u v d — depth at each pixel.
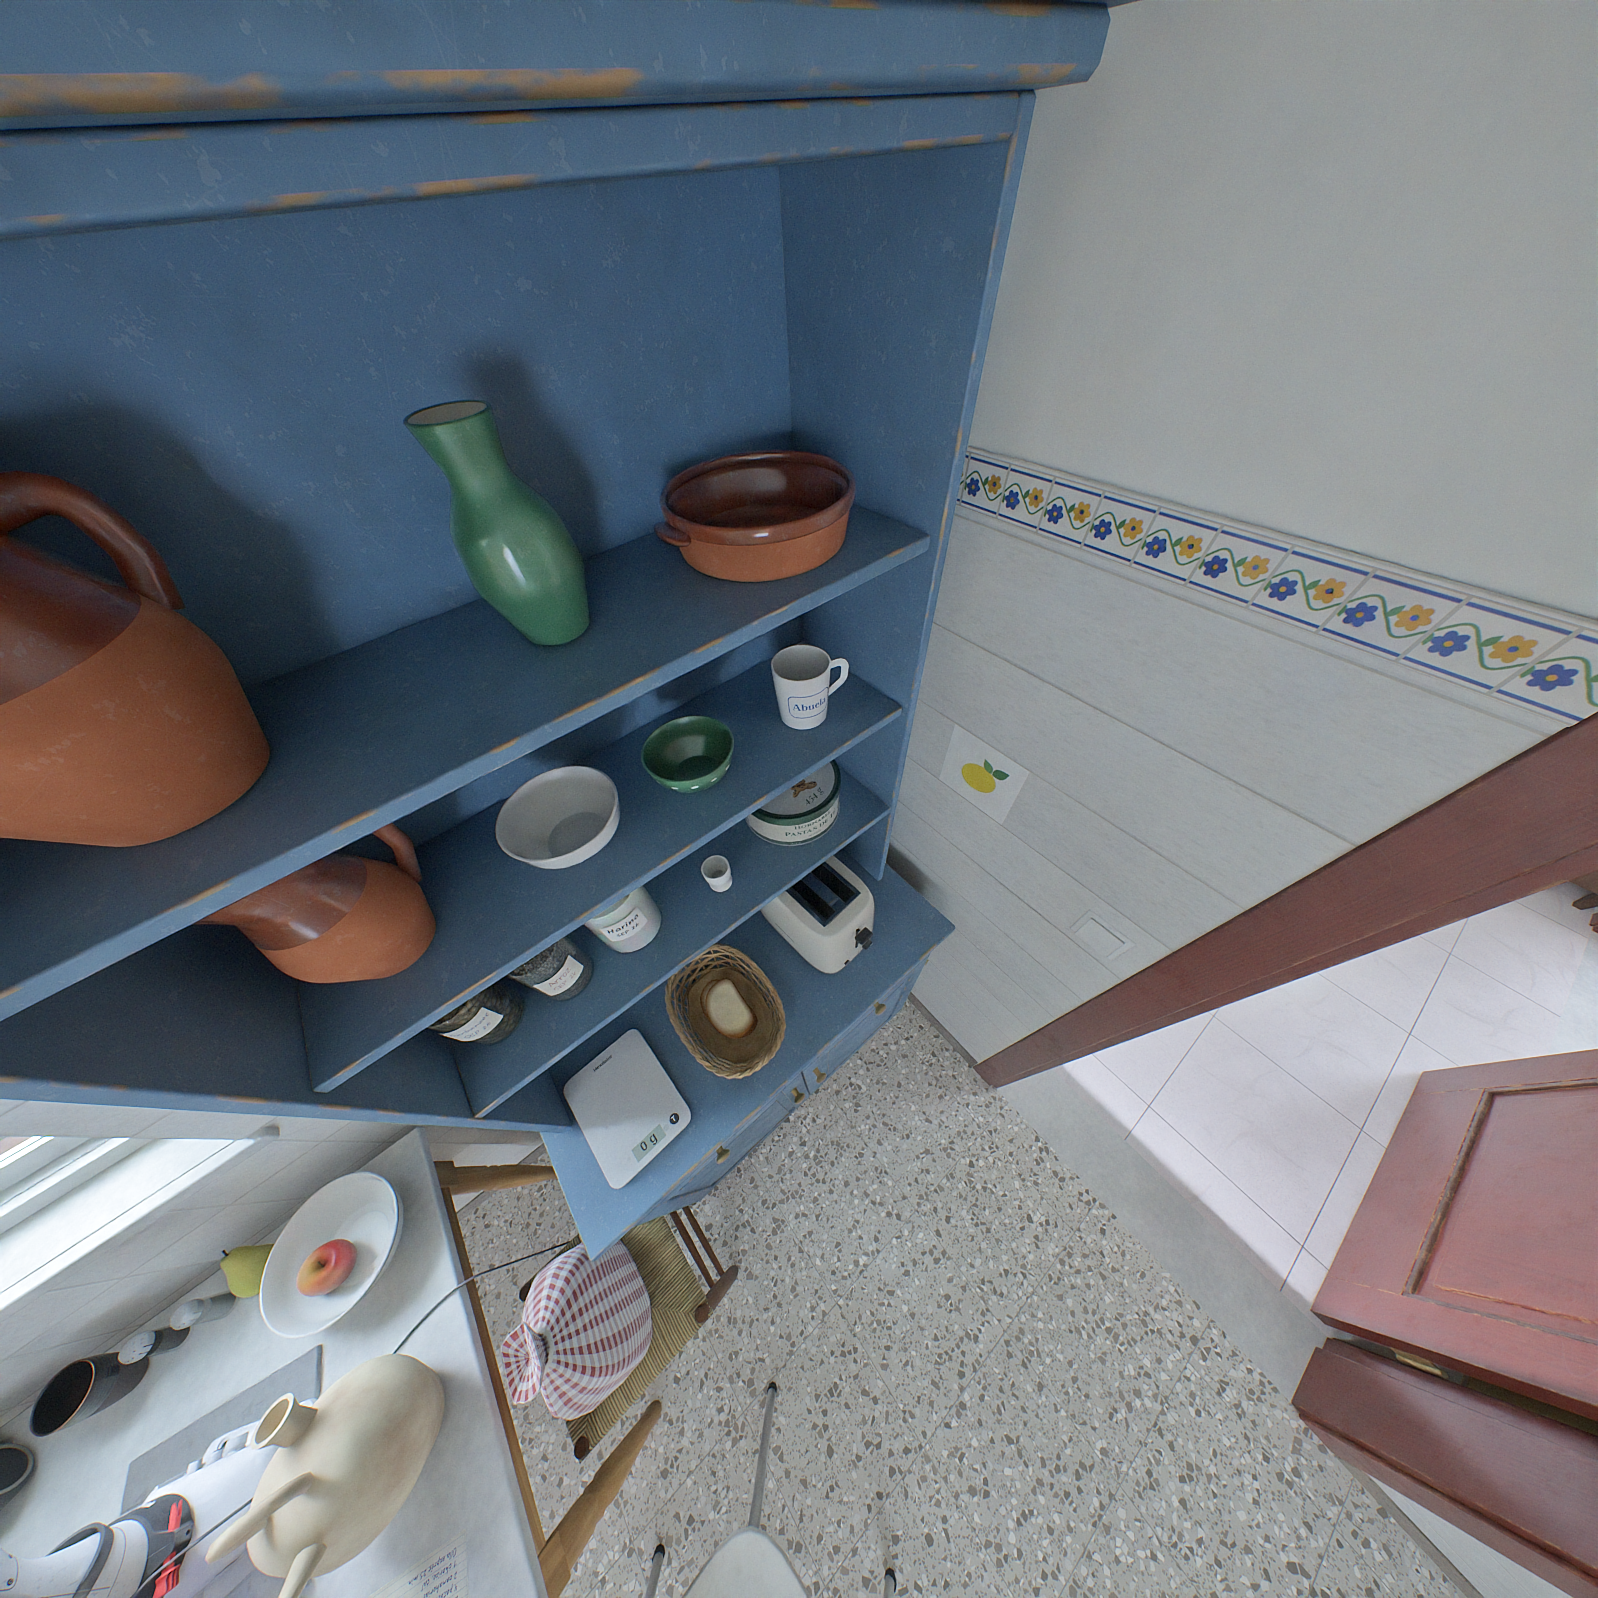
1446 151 0.261
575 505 0.489
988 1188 1.476
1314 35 0.271
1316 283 0.314
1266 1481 1.128
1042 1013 1.095
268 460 0.350
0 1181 0.695
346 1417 0.649
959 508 0.586
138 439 0.312
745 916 0.789
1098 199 0.367
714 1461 1.195
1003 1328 1.300
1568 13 0.223
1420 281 0.286
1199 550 0.427
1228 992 0.672
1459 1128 1.340
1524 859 0.373
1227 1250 1.364
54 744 0.242
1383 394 0.317
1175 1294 1.318
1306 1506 1.105
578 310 0.403
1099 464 0.458
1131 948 0.763
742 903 0.800
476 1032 0.635
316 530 0.387
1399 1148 1.435
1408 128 0.265
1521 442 0.289
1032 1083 1.634
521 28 0.157
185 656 0.286
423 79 0.153
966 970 1.288
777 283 0.481
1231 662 0.455
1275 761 0.471
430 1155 0.990
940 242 0.365
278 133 0.159
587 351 0.423
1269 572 0.399
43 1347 0.766
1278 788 0.482
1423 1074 1.569
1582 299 0.254
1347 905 0.486
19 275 0.260
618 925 0.674
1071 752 0.651
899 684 0.687
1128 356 0.402
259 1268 0.842
